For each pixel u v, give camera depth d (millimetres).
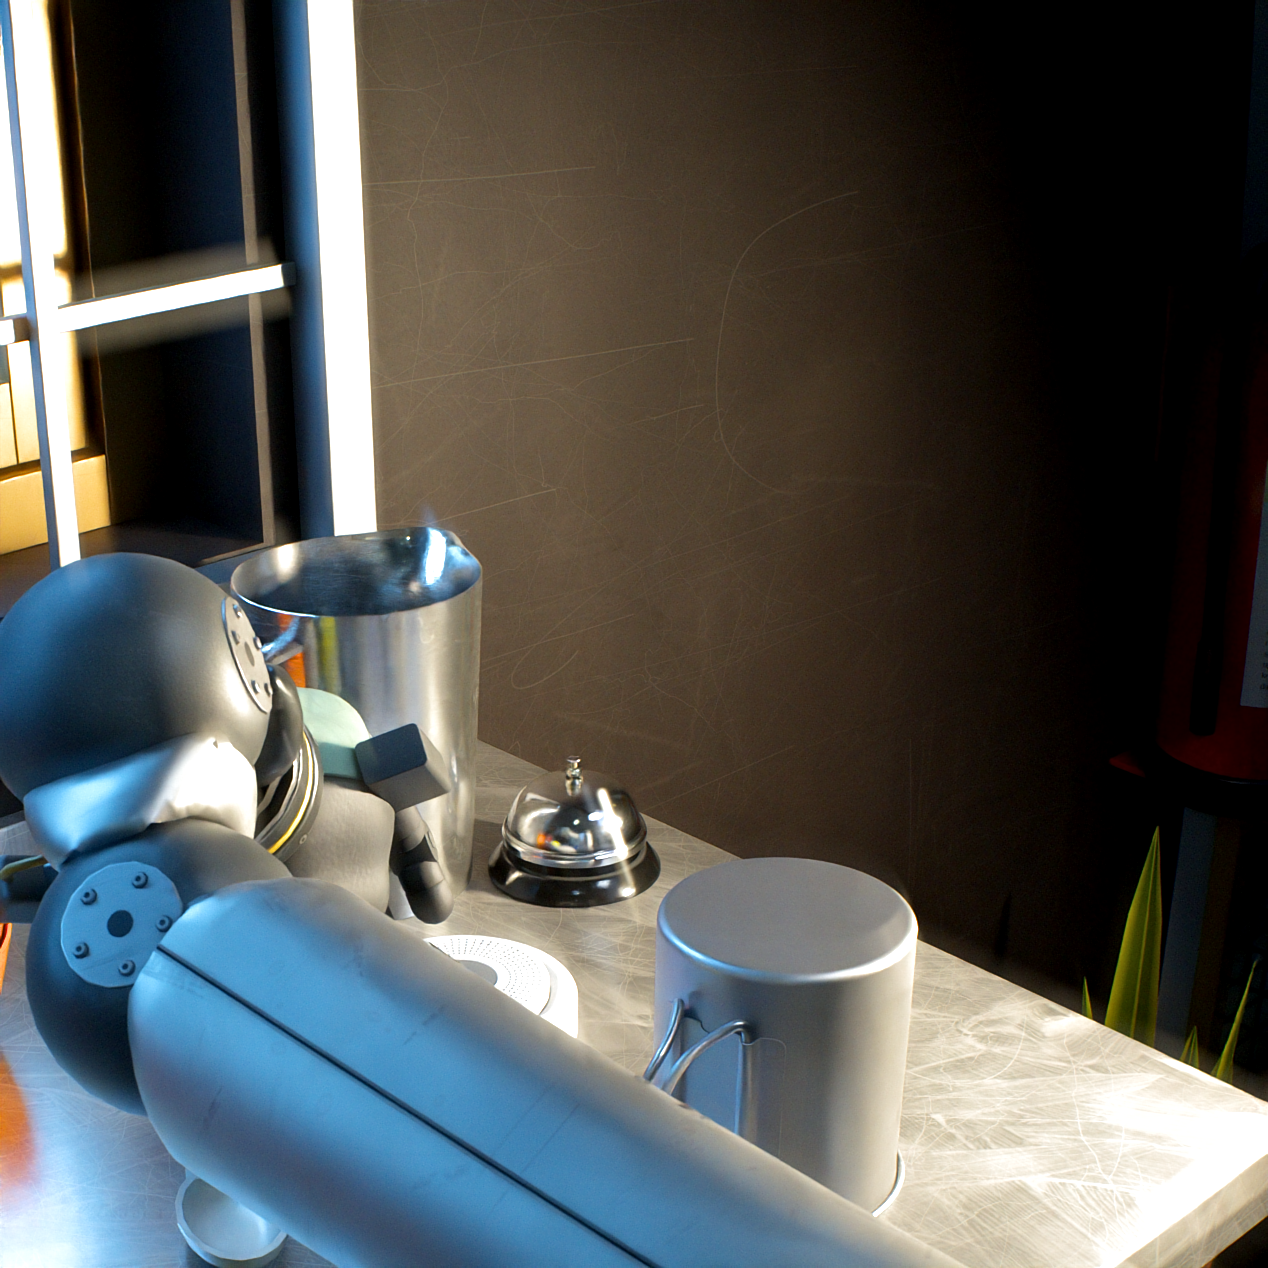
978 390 1450
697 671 1365
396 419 1151
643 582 1308
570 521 1254
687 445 1292
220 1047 491
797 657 1422
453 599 962
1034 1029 908
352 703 966
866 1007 749
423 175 1106
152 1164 854
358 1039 477
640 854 1049
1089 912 1775
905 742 1529
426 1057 471
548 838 1027
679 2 1170
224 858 524
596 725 1325
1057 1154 824
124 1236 812
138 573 555
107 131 1081
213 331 1102
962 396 1441
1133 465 1600
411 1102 466
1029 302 1454
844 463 1387
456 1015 479
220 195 1059
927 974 955
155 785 533
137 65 1077
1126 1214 786
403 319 1131
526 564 1244
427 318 1140
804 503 1375
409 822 770
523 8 1107
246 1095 486
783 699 1427
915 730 1532
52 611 549
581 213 1180
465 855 1037
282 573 1043
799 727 1448
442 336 1150
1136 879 1808
